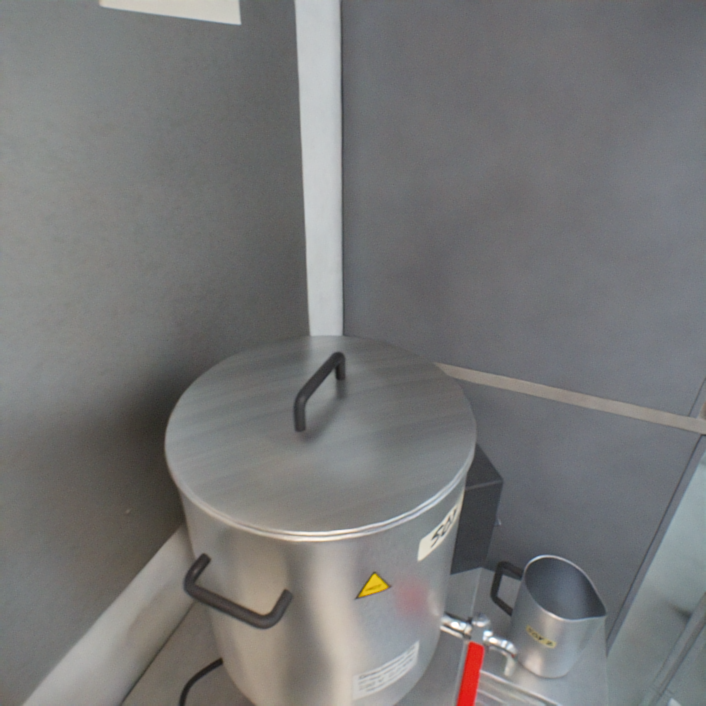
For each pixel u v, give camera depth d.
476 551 0.637
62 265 0.429
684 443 0.909
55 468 0.463
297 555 0.406
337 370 0.559
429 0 0.753
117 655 0.604
